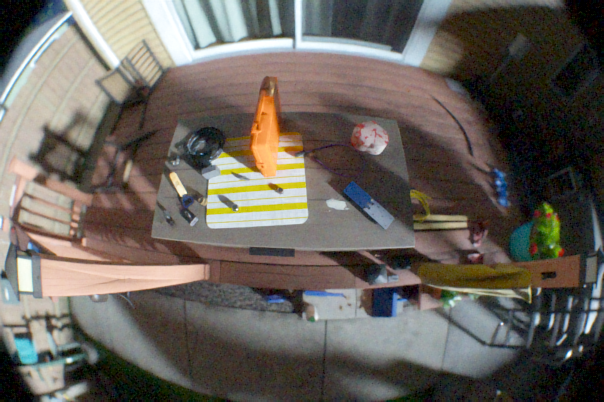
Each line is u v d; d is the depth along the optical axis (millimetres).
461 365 1189
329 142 669
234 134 677
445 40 1167
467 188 1234
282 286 1065
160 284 628
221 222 592
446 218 1137
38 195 862
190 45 1382
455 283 697
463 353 1229
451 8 795
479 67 1294
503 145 1728
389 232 593
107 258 891
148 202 1180
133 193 1196
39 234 524
